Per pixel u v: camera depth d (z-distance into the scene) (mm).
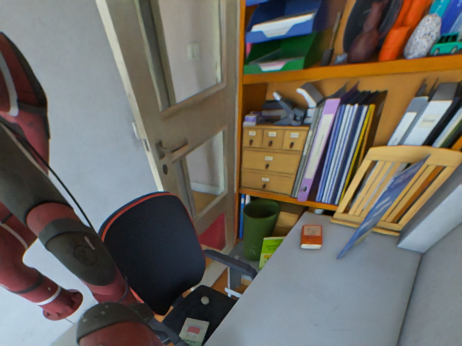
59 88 870
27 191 236
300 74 602
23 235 524
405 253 696
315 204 871
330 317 600
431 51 464
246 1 521
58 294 703
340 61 564
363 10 514
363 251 728
